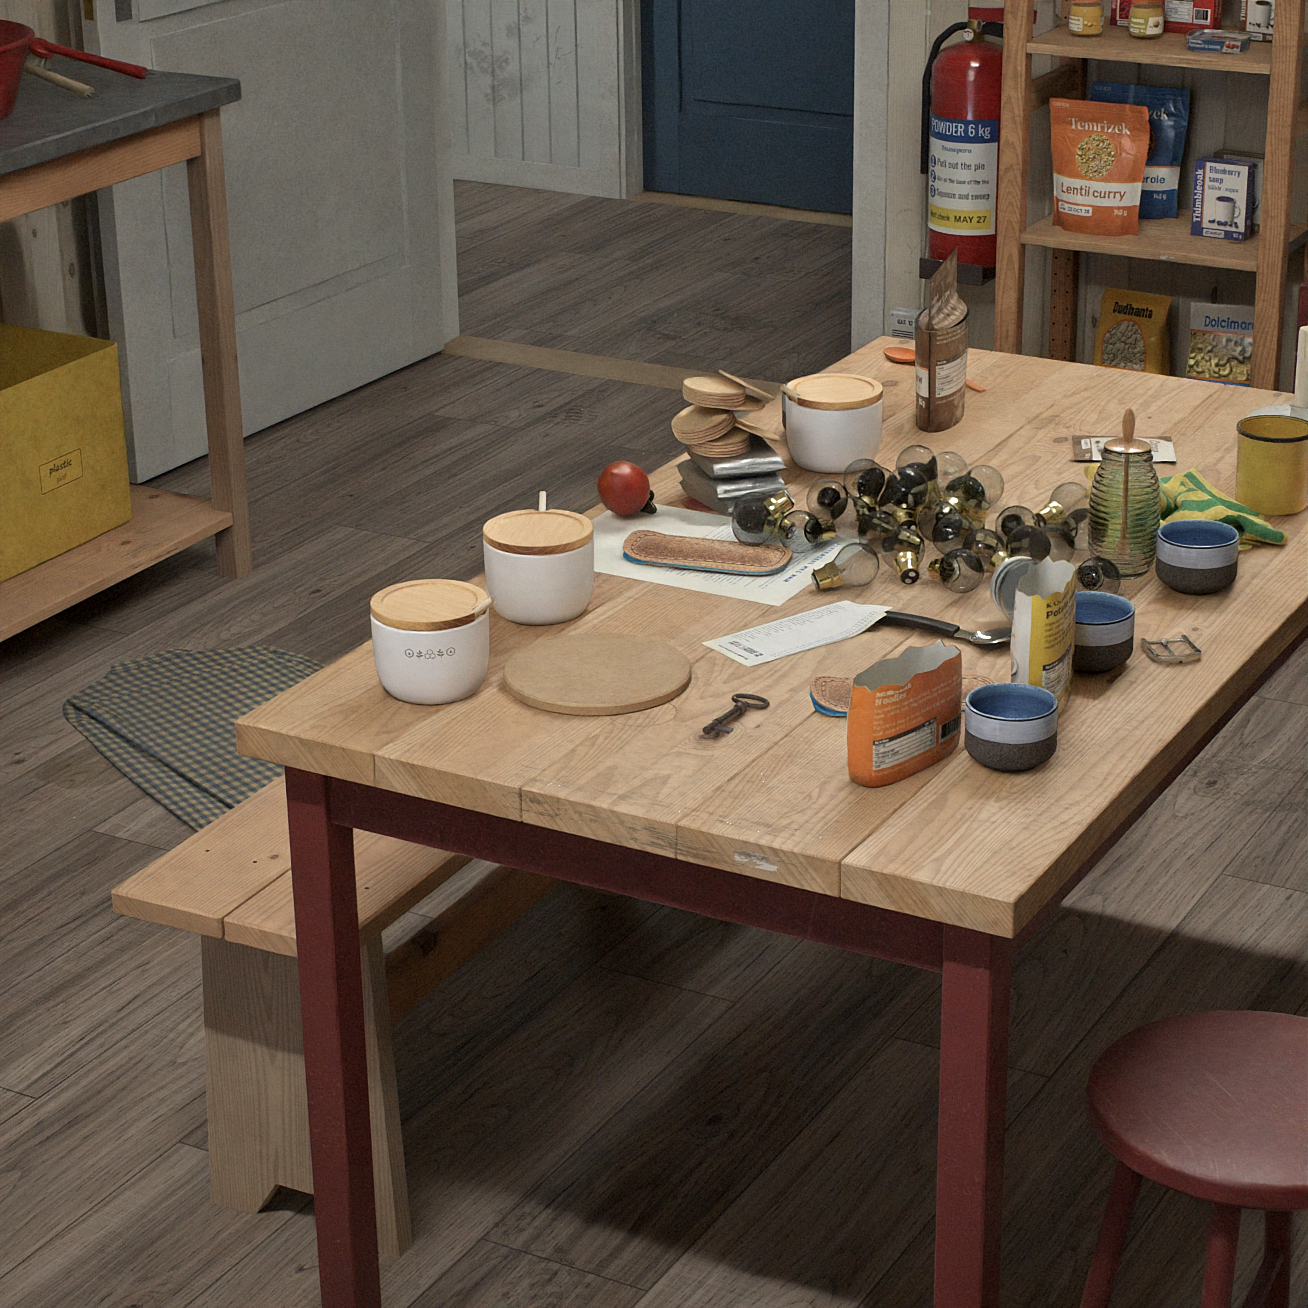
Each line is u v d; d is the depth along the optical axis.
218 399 5.017
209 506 5.123
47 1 5.300
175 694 4.647
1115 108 5.178
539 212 7.501
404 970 3.360
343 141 5.929
